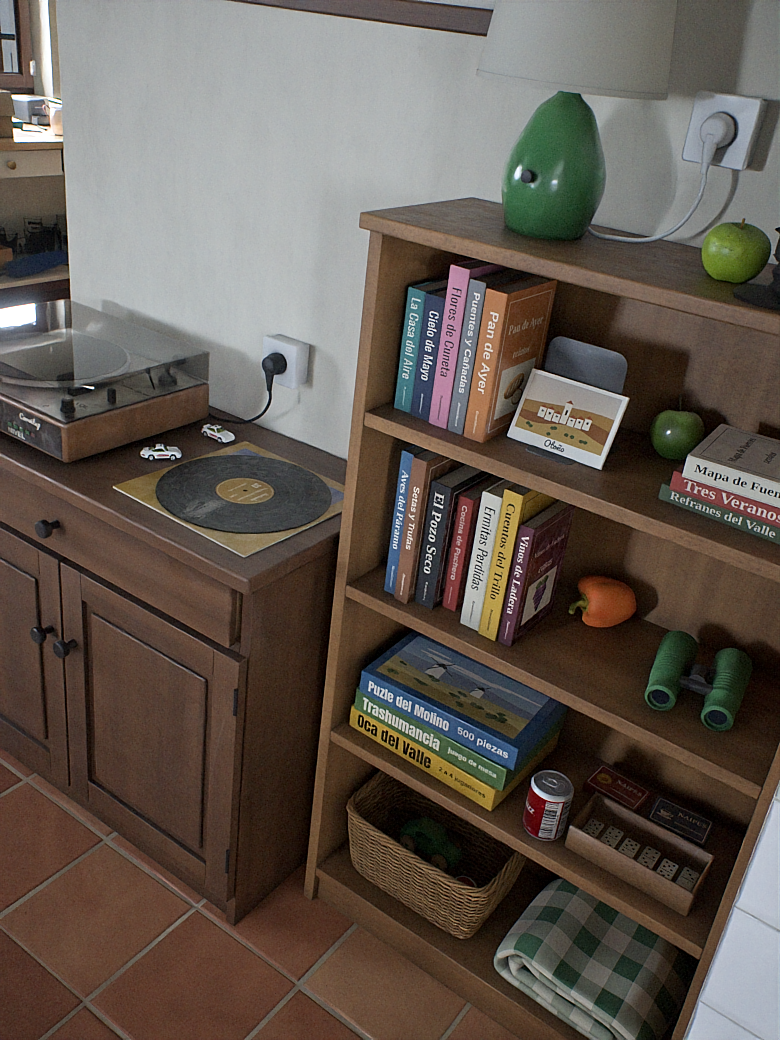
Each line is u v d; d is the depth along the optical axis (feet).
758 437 4.244
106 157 6.494
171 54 5.902
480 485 4.935
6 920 5.877
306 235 5.731
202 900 6.160
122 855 6.403
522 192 4.124
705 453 4.007
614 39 3.685
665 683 4.438
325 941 5.985
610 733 5.556
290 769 5.879
